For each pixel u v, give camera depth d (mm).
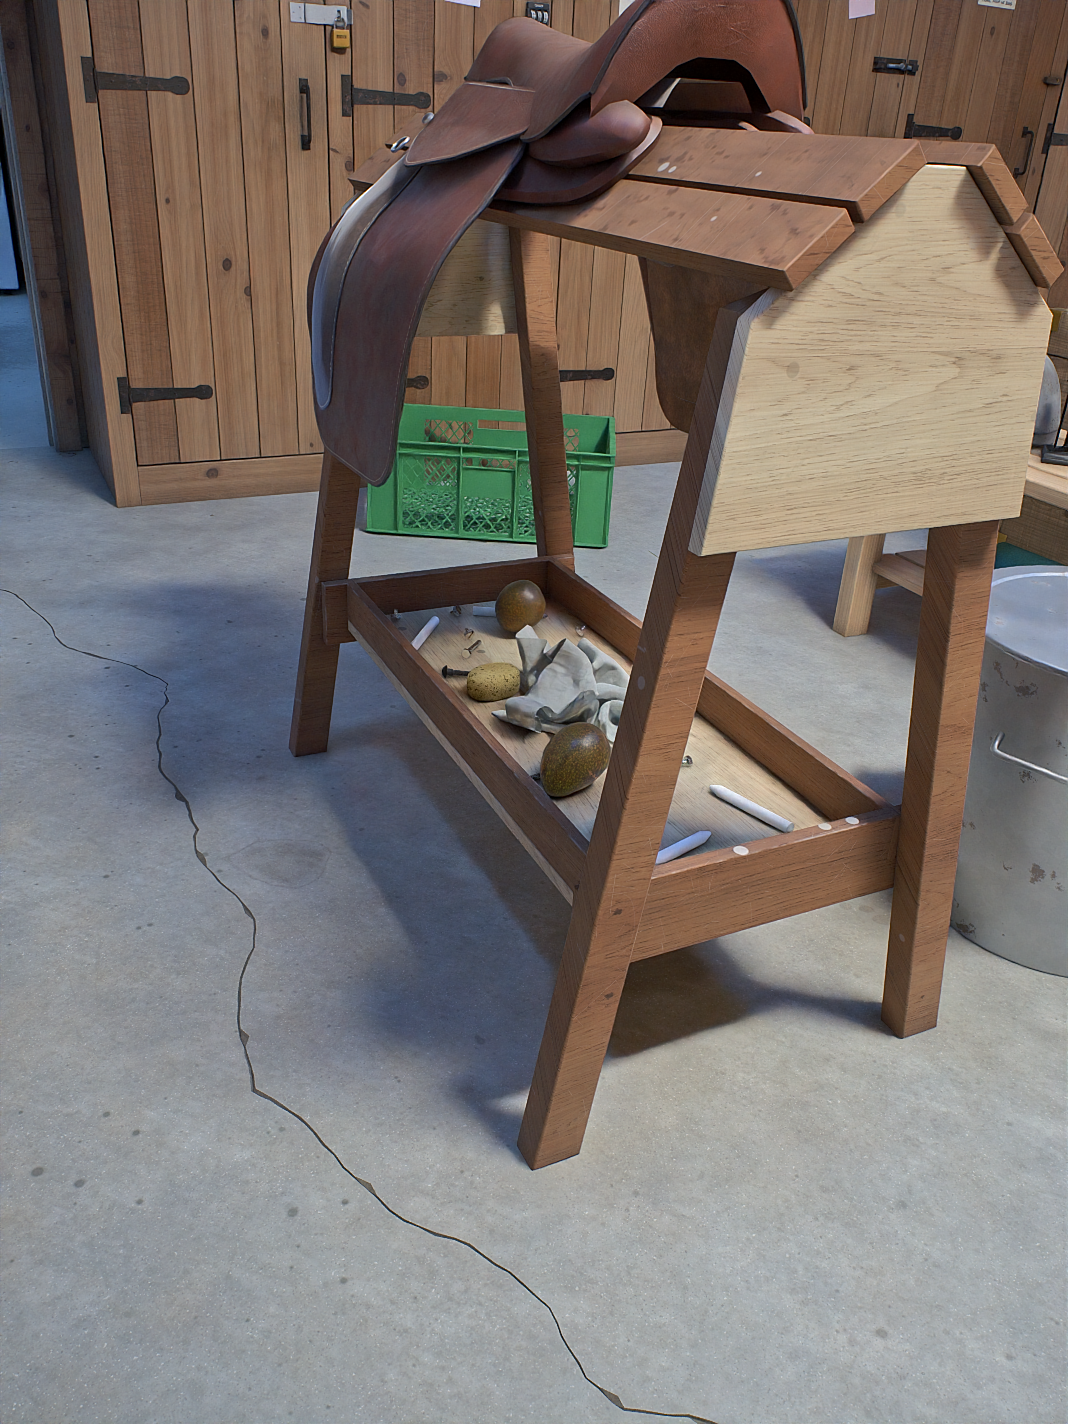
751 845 1167
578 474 2790
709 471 872
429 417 3131
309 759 1871
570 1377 971
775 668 2281
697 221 915
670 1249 1087
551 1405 949
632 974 1436
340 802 1759
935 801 1184
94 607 2382
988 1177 1181
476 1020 1349
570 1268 1063
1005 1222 1133
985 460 977
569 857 1173
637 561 2801
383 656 1645
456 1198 1126
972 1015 1400
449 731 1442
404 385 1193
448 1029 1334
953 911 1545
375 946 1460
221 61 2637
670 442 3614
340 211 2890
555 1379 969
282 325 2948
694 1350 998
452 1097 1242
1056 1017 1405
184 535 2805
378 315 1242
